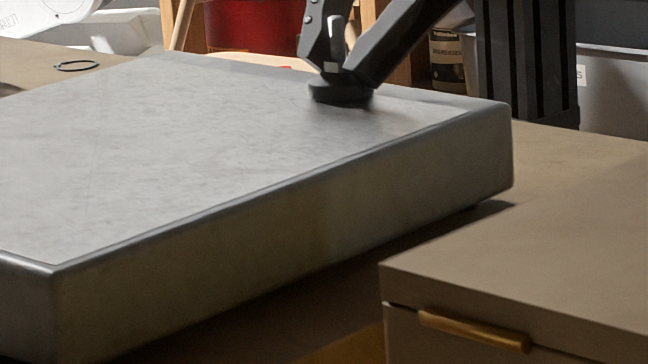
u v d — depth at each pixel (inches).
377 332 36.16
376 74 42.61
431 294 21.59
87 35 161.47
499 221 23.24
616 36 143.11
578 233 22.58
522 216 23.36
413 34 42.44
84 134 41.68
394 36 42.45
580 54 129.90
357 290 37.86
